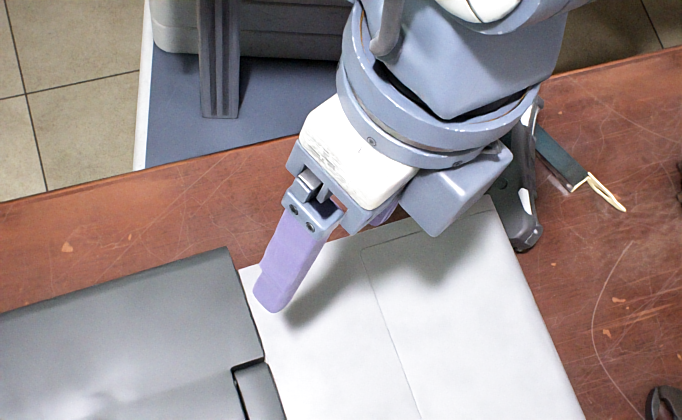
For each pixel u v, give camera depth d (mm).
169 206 779
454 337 615
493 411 602
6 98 1754
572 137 844
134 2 1853
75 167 1724
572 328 783
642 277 806
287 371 595
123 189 780
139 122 1529
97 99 1774
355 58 327
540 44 319
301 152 368
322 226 378
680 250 818
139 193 780
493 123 328
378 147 348
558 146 828
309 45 1555
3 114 1743
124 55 1812
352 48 328
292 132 1551
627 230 819
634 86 869
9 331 570
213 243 773
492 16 265
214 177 792
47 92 1768
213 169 794
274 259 426
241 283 611
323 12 1467
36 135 1737
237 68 1400
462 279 630
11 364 563
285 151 807
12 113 1746
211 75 1415
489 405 603
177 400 567
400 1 272
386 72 326
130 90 1788
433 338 614
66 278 749
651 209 828
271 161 803
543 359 617
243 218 783
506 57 313
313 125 351
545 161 825
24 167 1713
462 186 359
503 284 632
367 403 594
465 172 362
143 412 562
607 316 790
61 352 569
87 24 1825
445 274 629
